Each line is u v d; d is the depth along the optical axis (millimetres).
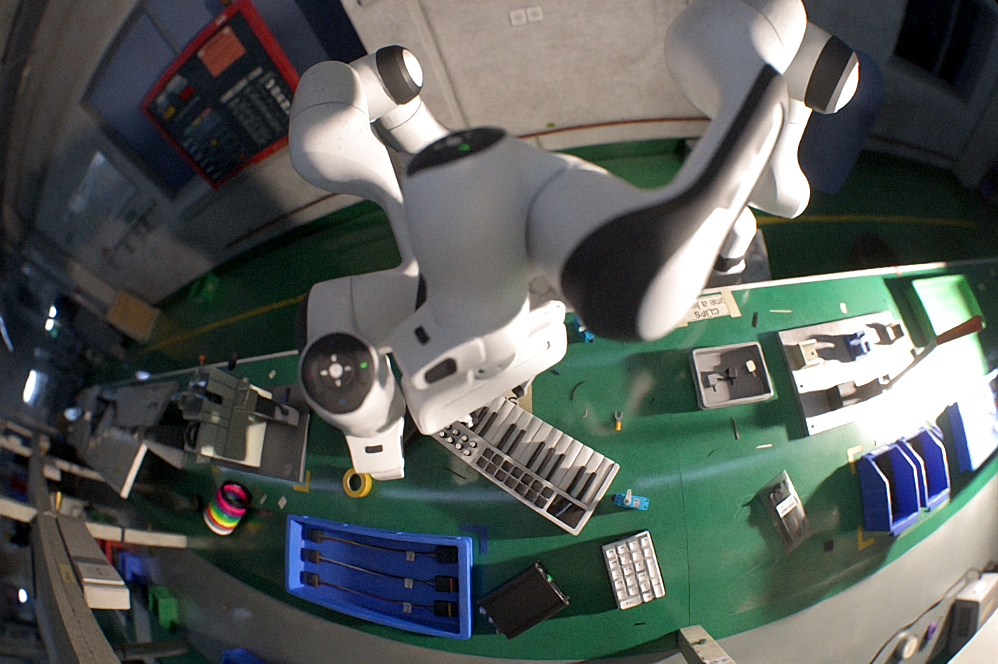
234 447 594
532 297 870
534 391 592
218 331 2395
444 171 165
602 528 452
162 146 1470
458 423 568
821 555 294
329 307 293
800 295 511
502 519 500
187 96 1120
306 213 2346
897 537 223
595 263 164
